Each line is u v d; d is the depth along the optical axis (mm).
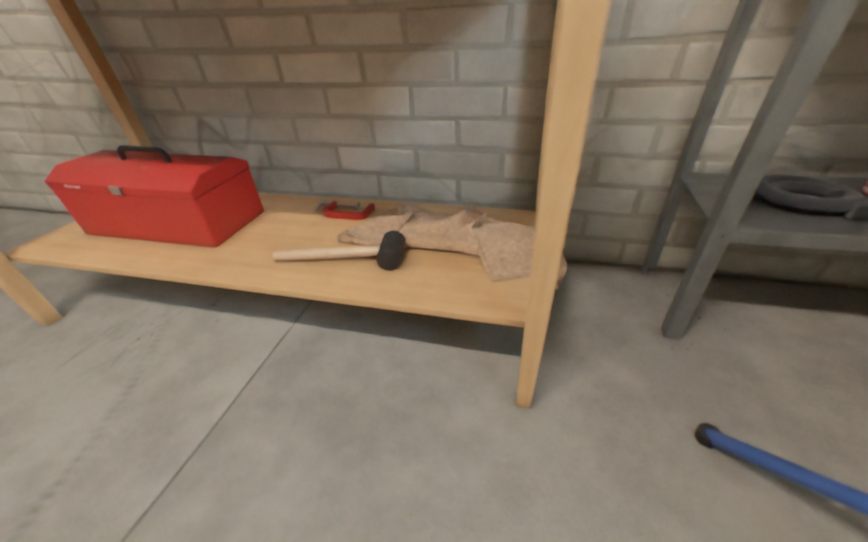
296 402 812
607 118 928
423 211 1032
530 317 627
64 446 760
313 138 1145
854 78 789
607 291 1060
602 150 973
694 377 818
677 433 718
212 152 1264
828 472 657
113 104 1152
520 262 833
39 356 960
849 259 998
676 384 805
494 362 876
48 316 1047
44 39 1164
